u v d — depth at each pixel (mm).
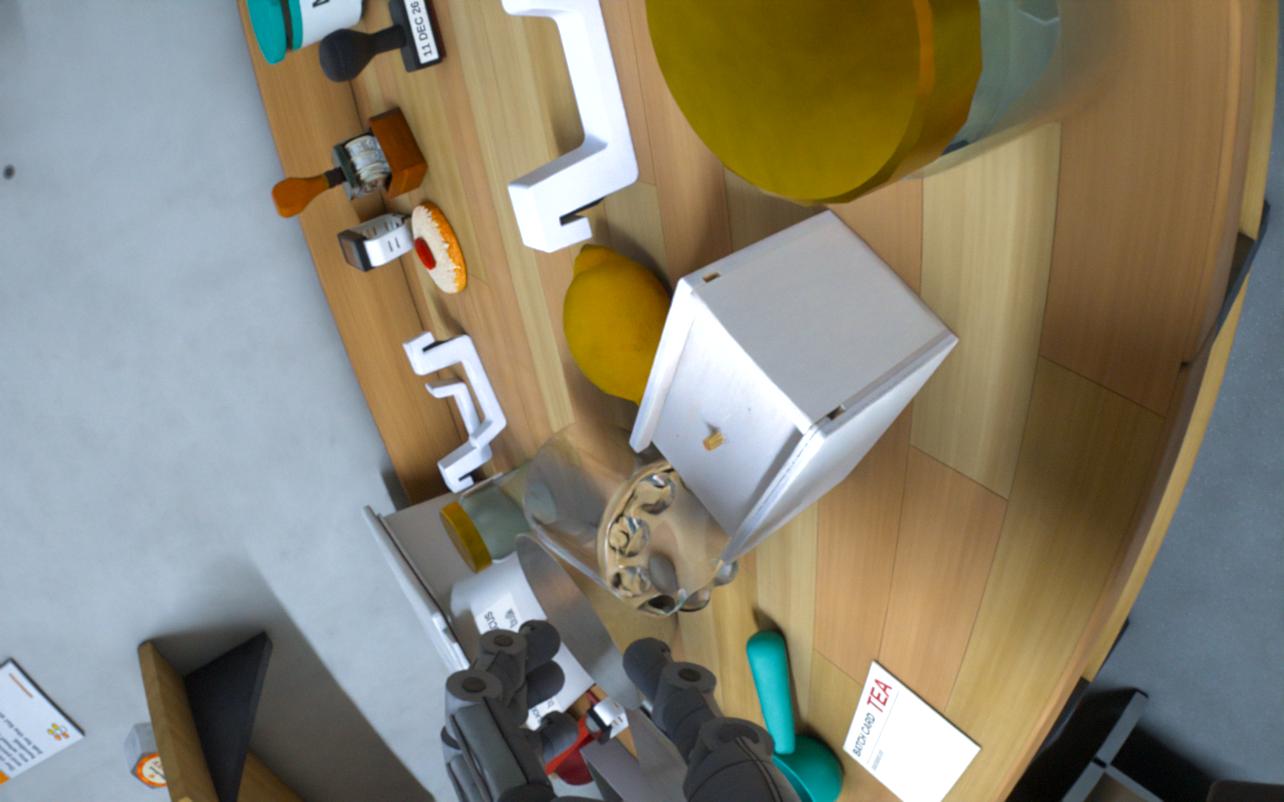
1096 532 191
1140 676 1199
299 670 823
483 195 449
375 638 879
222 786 595
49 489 548
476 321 574
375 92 533
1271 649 884
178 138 517
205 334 608
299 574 775
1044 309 177
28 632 567
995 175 170
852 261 216
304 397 700
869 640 325
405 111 496
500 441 679
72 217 480
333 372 710
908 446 249
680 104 128
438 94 434
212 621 722
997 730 269
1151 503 180
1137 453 168
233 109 538
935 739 310
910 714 319
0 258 444
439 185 505
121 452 591
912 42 83
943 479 240
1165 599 1090
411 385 748
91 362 541
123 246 523
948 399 223
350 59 359
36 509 543
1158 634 1128
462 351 605
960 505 238
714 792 166
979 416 214
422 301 685
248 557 725
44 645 585
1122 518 180
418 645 927
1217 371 705
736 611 431
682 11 114
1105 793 1103
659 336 309
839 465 242
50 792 627
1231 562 933
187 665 718
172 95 496
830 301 206
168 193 532
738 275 205
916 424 240
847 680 359
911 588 282
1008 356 195
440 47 393
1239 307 644
